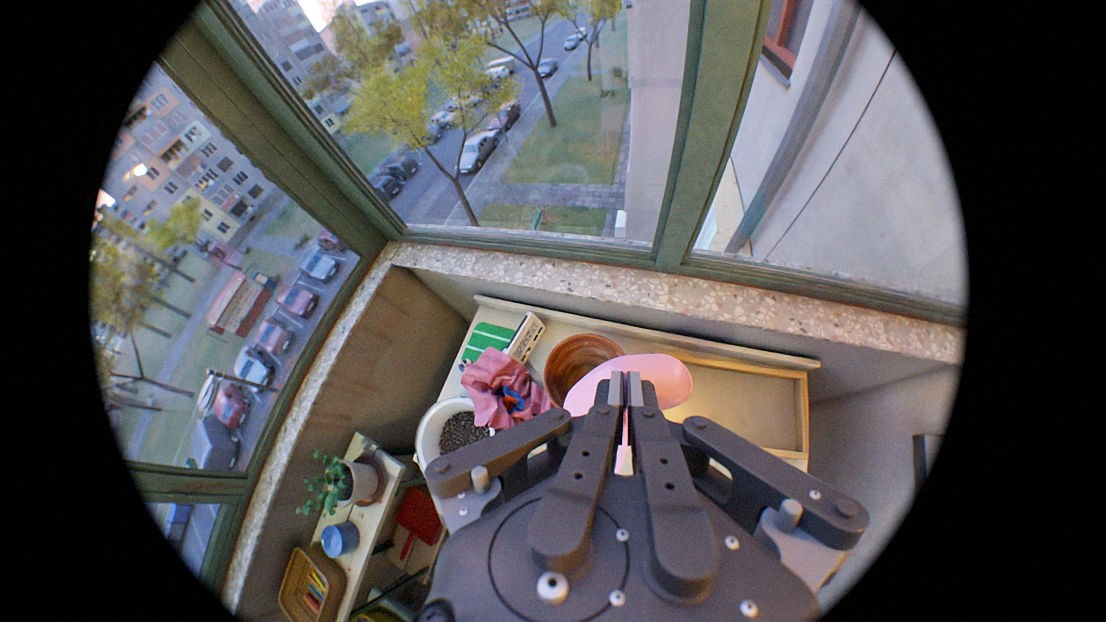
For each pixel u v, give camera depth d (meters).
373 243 0.705
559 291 0.503
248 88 0.322
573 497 0.052
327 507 0.416
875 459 0.363
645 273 0.473
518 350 0.618
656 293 0.446
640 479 0.062
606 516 0.052
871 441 0.395
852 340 0.296
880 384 0.408
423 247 0.688
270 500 0.402
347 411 0.644
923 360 0.271
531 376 0.626
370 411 0.722
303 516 0.499
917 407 0.293
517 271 0.555
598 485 0.056
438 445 0.571
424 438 0.546
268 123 0.383
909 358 0.289
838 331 0.312
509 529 0.051
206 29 0.206
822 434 0.586
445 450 0.569
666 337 0.541
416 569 0.737
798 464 0.364
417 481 0.645
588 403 0.191
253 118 0.353
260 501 0.401
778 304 0.370
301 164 0.472
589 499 0.051
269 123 0.384
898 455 0.304
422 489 0.904
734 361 0.512
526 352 0.636
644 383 0.121
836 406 0.563
